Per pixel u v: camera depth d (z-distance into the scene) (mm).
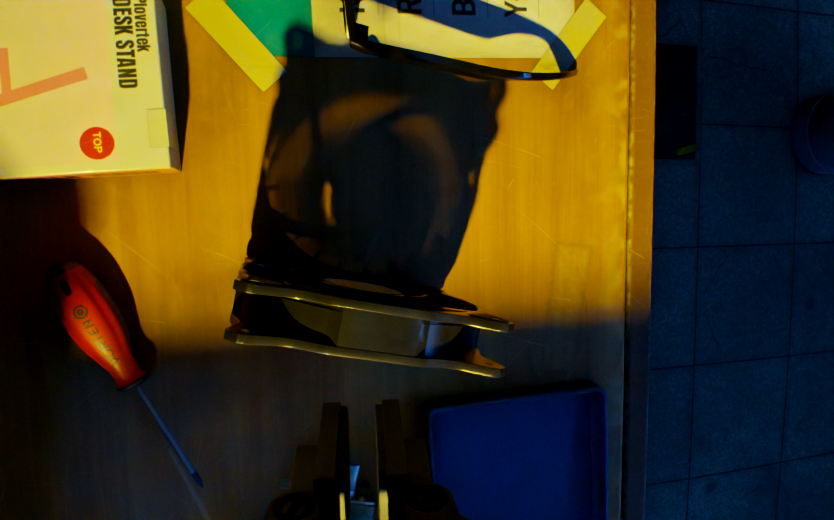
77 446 334
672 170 1447
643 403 416
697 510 1555
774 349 1566
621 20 387
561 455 401
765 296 1543
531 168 382
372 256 363
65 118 282
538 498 400
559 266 392
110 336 311
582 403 401
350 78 351
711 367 1523
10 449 325
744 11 1457
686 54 1427
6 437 324
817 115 1445
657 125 1426
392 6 352
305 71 344
